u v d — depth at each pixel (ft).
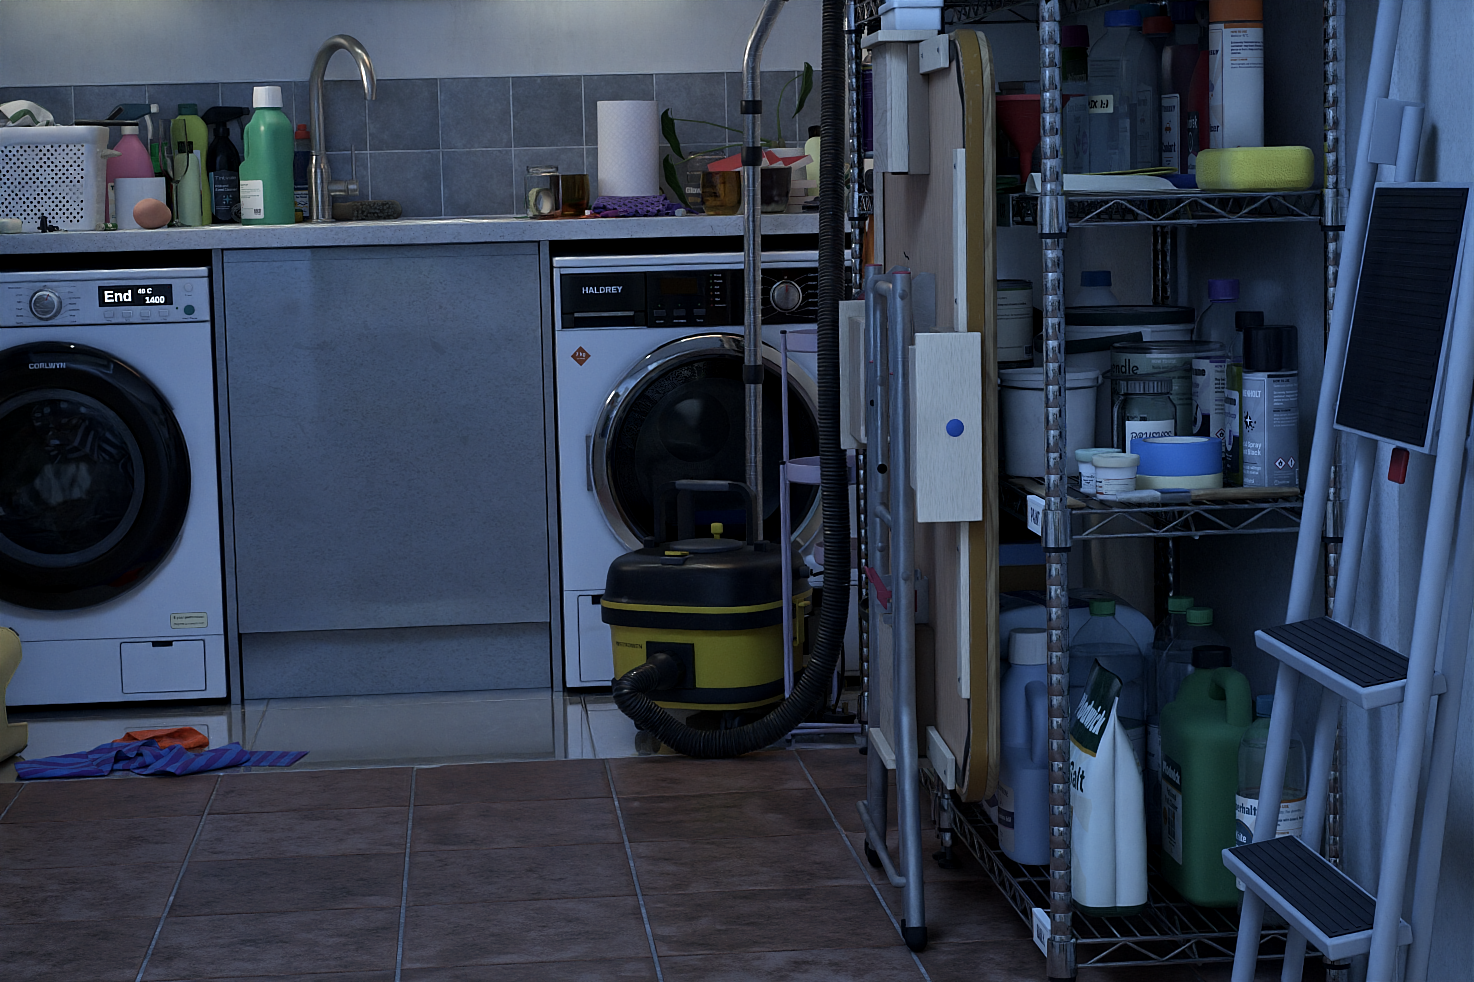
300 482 18.309
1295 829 11.146
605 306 18.155
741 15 20.347
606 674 18.413
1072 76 14.070
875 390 13.059
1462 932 10.299
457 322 18.297
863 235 16.036
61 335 18.013
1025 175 12.211
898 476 12.218
